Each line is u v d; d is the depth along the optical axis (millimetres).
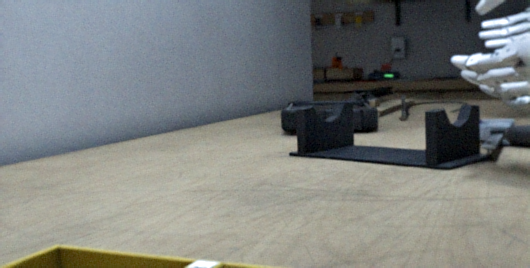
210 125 1159
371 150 691
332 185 517
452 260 305
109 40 941
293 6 1680
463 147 608
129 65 989
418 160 605
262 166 636
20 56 772
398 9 3454
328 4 3619
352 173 571
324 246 341
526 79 501
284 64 1618
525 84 519
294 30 1687
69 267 272
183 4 1144
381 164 616
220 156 725
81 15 880
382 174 559
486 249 320
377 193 477
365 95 1318
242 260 322
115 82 955
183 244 356
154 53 1056
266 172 598
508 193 454
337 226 383
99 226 407
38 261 262
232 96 1335
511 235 343
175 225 402
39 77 803
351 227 379
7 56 751
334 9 3608
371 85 2945
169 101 1101
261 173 593
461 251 319
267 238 362
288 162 656
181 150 798
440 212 406
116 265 261
